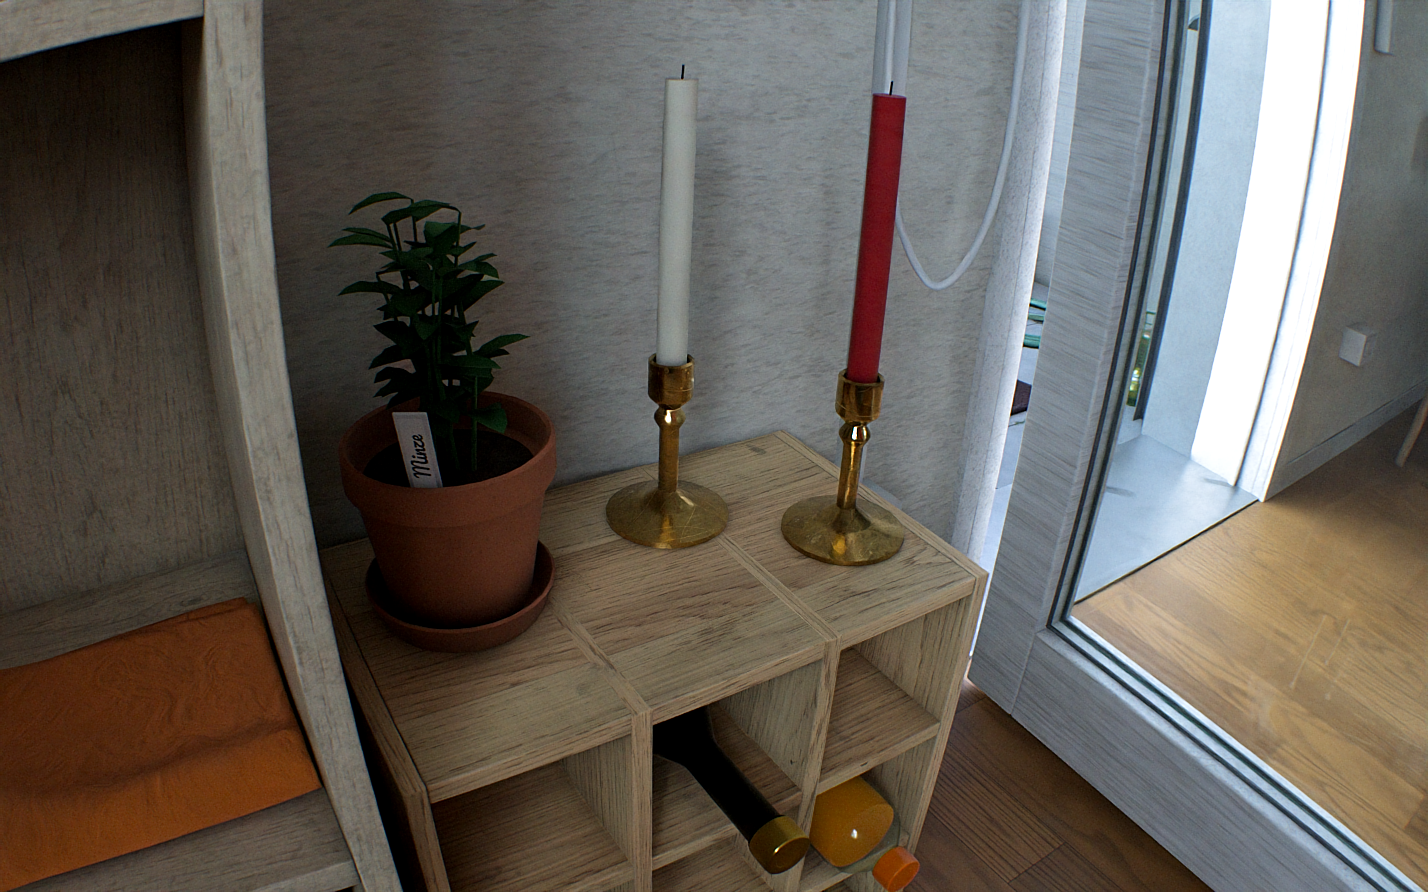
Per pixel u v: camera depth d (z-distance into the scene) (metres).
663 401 0.650
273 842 0.392
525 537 0.554
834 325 0.845
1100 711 0.985
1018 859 0.936
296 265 0.567
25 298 0.445
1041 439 0.993
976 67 0.803
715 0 0.642
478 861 0.582
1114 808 0.996
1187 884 0.888
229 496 0.579
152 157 0.460
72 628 0.504
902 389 0.931
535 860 0.587
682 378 0.644
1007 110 0.847
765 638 0.590
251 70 0.236
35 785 0.371
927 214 0.848
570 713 0.522
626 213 0.685
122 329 0.492
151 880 0.357
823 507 0.701
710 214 0.725
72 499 0.512
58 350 0.471
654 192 0.690
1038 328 2.402
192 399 0.538
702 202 0.716
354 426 0.554
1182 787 0.890
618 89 0.636
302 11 0.493
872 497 0.746
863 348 0.623
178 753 0.417
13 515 0.489
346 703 0.350
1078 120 0.844
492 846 0.594
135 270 0.483
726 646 0.581
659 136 0.671
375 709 0.511
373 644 0.560
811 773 0.649
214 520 0.579
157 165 0.464
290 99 0.516
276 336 0.277
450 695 0.527
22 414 0.471
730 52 0.669
